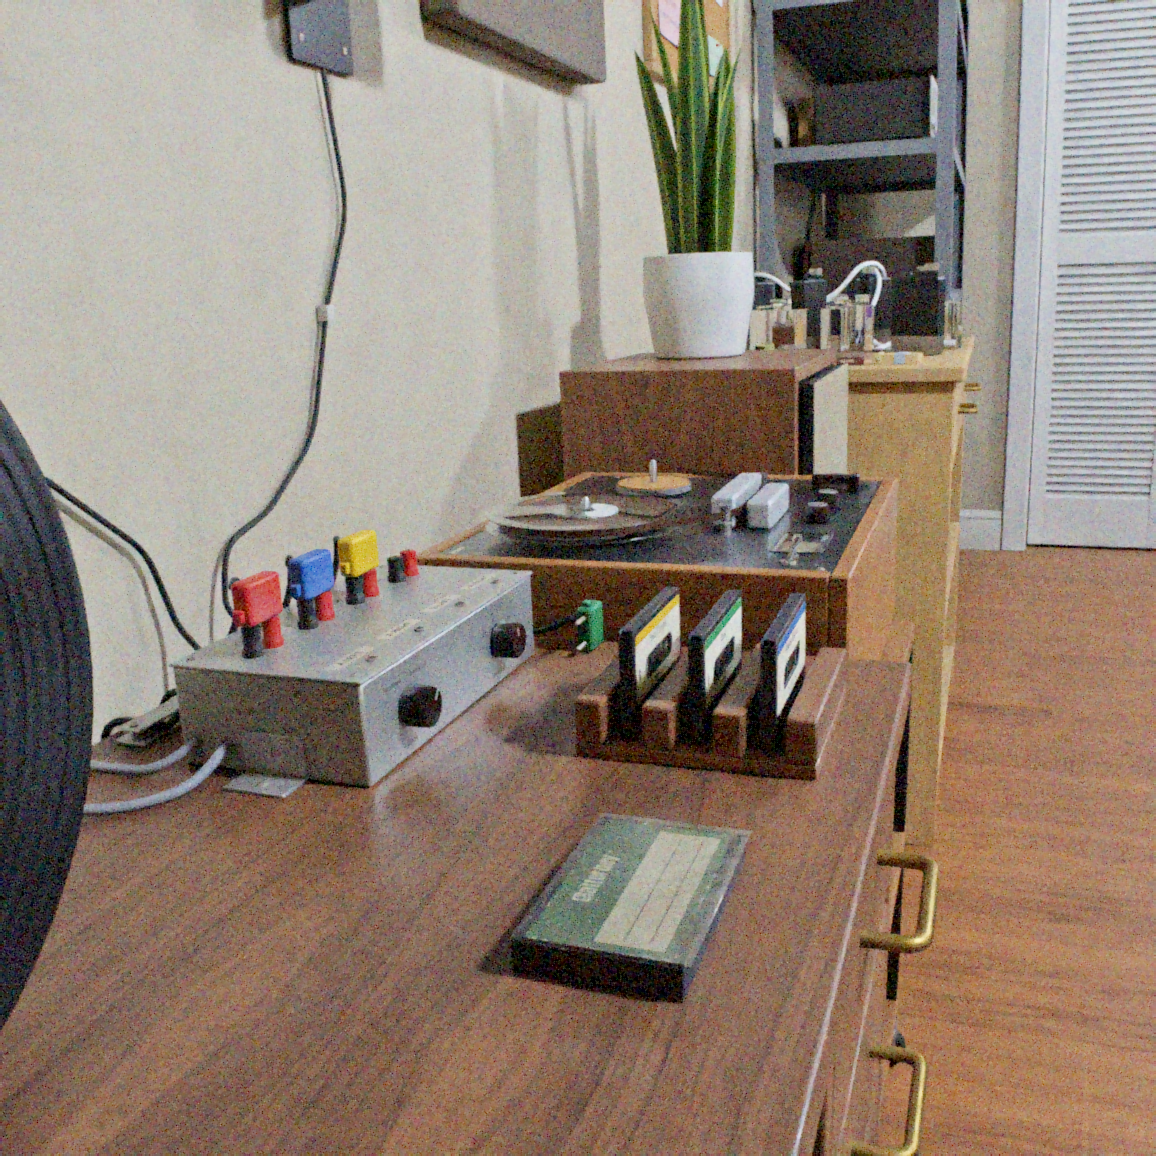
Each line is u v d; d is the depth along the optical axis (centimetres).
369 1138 34.5
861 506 105.1
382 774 60.8
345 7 99.0
